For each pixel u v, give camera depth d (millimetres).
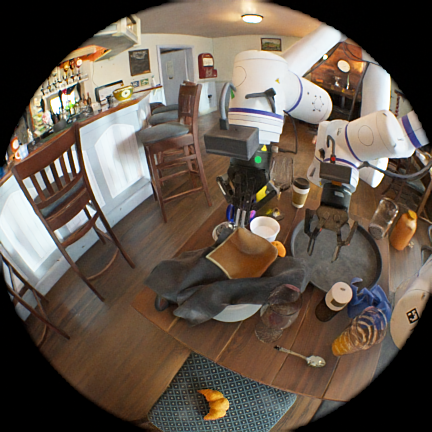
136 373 864
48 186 711
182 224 1826
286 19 1765
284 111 302
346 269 522
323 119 371
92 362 861
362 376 268
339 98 3409
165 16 1610
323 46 358
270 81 263
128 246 1651
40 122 1553
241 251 496
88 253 1593
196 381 514
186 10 1499
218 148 271
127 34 1194
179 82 4305
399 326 220
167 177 2020
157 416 389
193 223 1828
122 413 611
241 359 376
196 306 424
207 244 645
